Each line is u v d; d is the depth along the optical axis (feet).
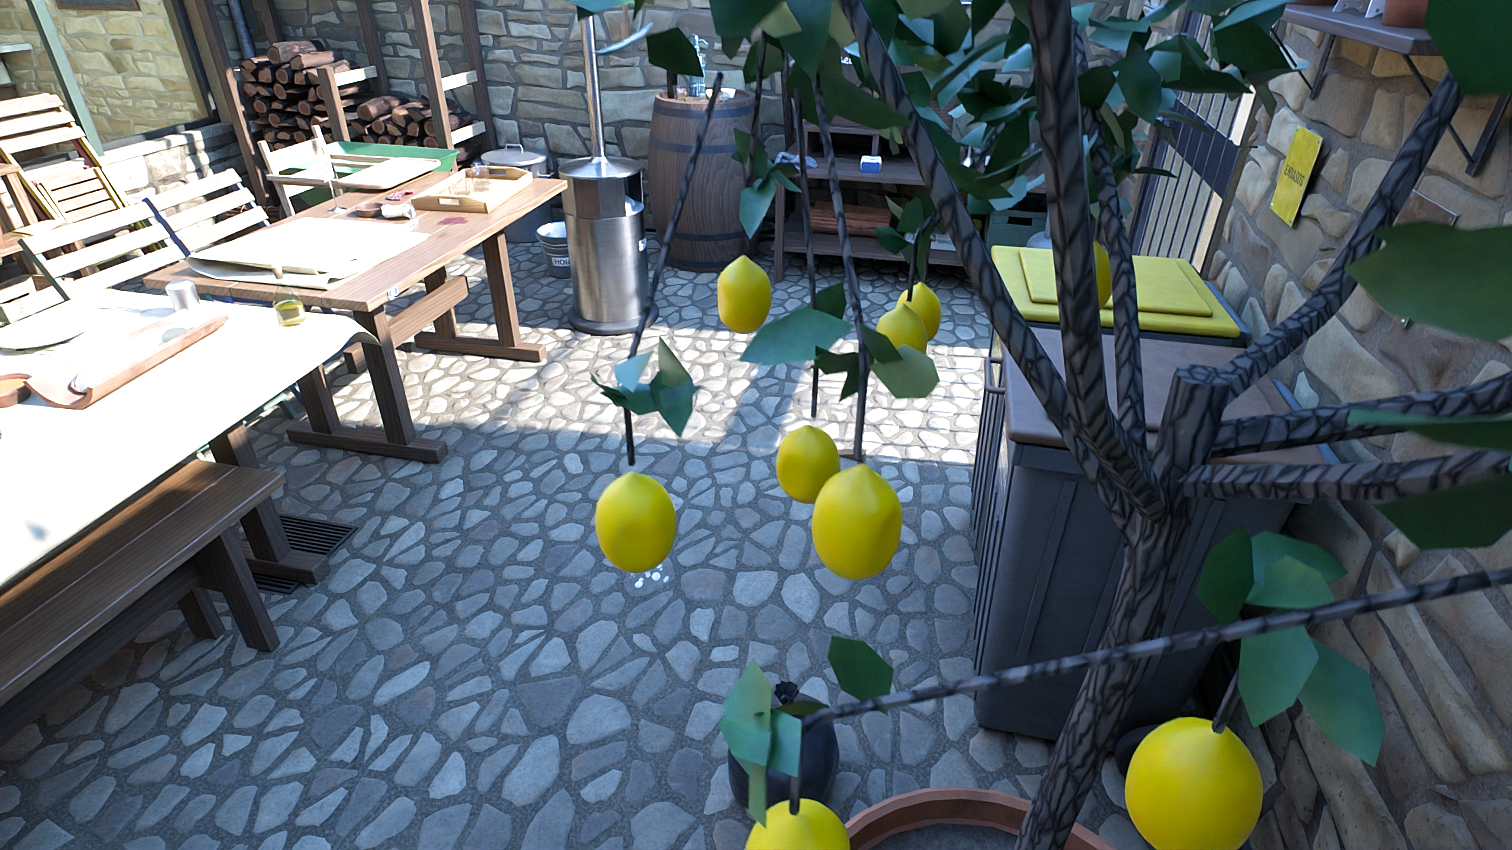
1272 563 1.143
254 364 6.460
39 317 7.196
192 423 5.844
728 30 1.009
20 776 6.080
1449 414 1.722
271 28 16.646
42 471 5.185
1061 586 5.419
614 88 15.979
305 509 8.915
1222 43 2.383
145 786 6.019
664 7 15.003
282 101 16.105
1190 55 2.416
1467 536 0.825
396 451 9.705
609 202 11.851
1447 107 1.987
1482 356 3.971
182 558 6.068
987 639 5.966
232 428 7.106
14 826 5.721
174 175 16.006
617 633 7.375
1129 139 2.574
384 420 9.513
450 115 16.125
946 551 8.374
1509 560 3.573
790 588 7.871
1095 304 1.396
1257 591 1.116
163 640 7.249
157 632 7.326
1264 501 4.728
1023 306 6.421
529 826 5.771
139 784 6.032
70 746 6.308
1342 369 5.163
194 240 9.908
